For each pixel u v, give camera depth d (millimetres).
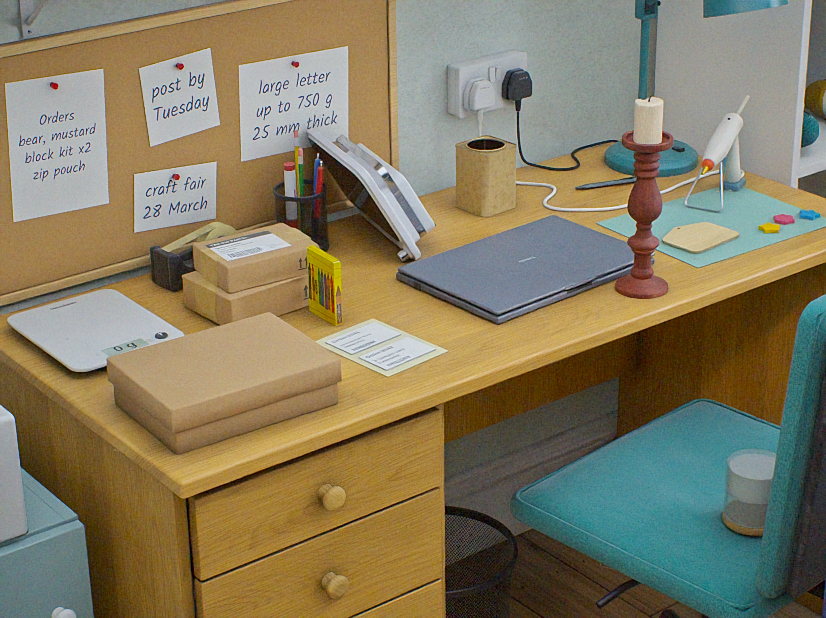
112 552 2324
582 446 3390
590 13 3070
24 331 2414
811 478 2203
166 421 2114
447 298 2520
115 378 2217
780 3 2717
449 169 2984
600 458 2659
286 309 2496
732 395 3129
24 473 2337
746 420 2790
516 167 3079
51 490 2439
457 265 2595
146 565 2246
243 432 2172
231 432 2161
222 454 2127
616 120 3194
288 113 2723
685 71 3116
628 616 3106
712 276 2598
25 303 2563
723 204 2862
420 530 2384
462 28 2903
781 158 2989
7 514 2159
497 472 3278
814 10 3282
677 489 2582
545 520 2545
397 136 2867
